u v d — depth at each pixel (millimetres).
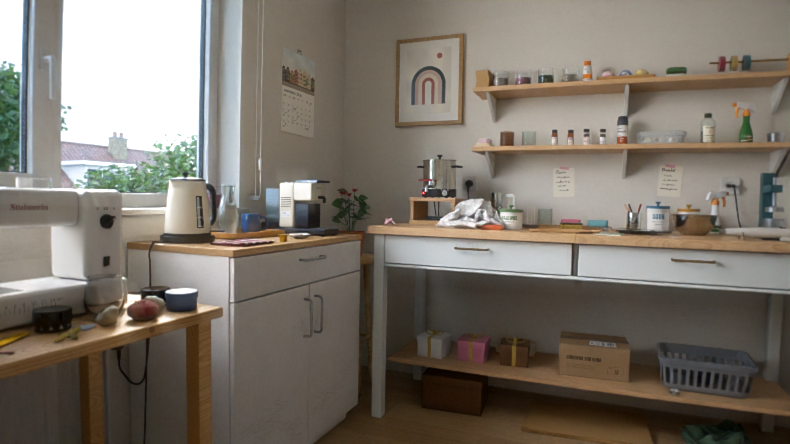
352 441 2097
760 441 2105
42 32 1500
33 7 1475
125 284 1218
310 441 2045
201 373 1228
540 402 2496
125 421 1704
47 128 1531
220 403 1539
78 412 1438
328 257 2021
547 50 2608
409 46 2880
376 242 2312
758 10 2236
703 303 2363
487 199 2753
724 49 2296
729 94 2295
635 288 2478
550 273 2020
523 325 2697
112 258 1199
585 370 2229
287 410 1786
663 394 2033
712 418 2349
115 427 1667
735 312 2311
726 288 1784
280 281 1725
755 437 2144
